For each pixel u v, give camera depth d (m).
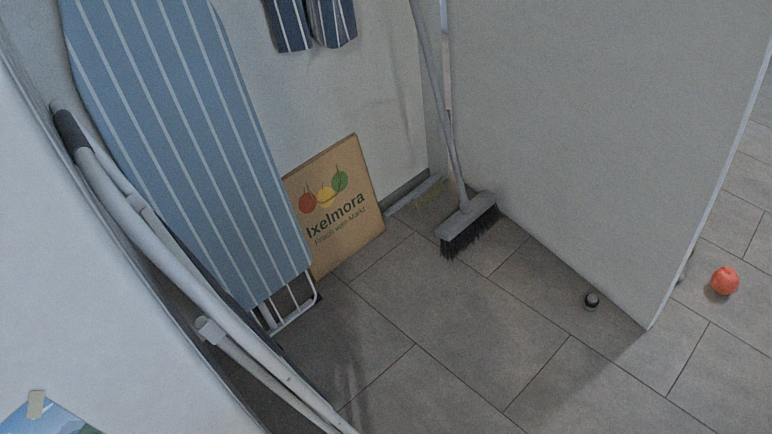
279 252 1.196
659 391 1.072
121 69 0.777
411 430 1.106
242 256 1.124
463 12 1.248
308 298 1.433
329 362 1.269
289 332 1.353
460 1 1.234
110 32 0.737
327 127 1.314
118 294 0.373
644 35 0.813
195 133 0.926
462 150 1.610
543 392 1.127
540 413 1.090
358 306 1.390
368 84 1.340
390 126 1.490
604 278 1.259
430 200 1.669
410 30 1.347
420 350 1.262
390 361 1.249
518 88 1.214
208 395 0.511
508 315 1.302
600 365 1.152
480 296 1.360
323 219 1.411
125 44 0.763
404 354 1.260
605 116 1.002
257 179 1.070
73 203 0.313
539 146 1.254
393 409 1.151
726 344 1.122
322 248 1.445
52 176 0.292
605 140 1.035
